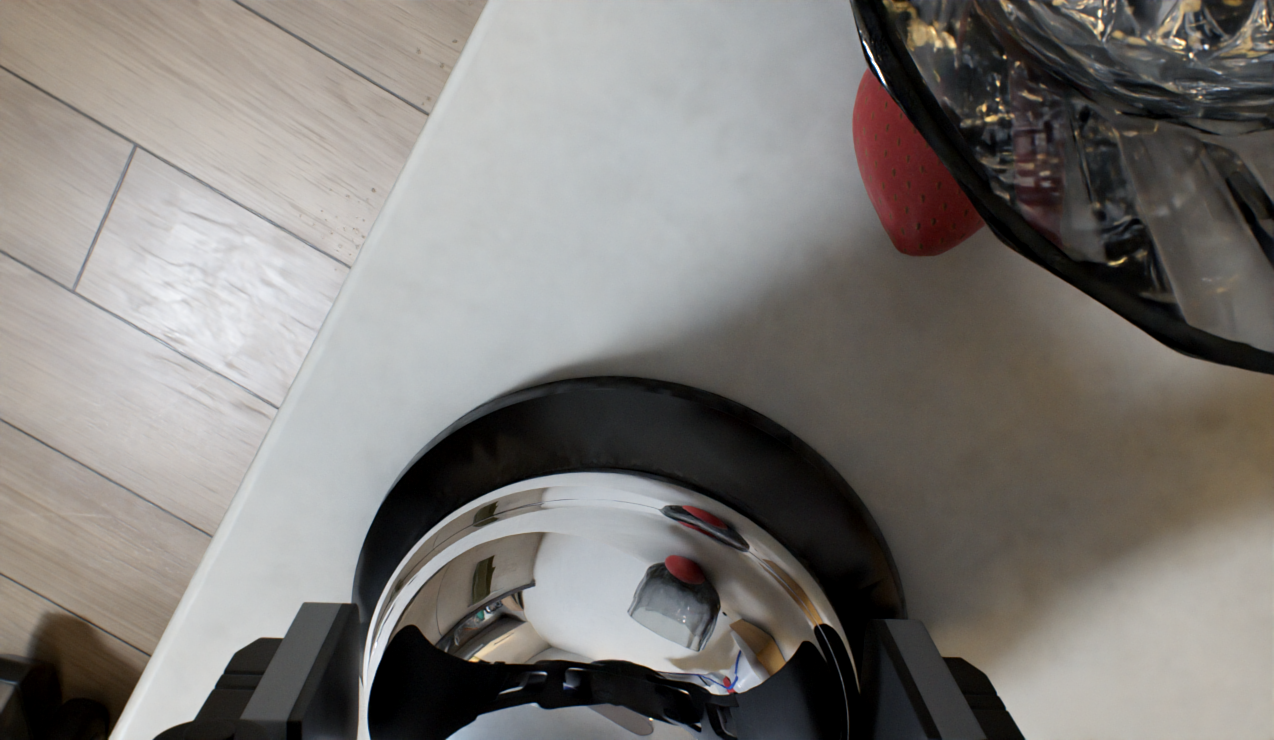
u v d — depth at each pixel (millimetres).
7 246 1034
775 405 205
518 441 204
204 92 975
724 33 189
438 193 201
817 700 184
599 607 176
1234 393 196
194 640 232
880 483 207
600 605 176
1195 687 211
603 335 205
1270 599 205
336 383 214
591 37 191
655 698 174
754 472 200
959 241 171
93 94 987
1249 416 196
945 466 205
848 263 197
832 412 204
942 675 174
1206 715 212
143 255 1022
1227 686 210
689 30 189
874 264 196
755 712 177
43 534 1113
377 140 971
